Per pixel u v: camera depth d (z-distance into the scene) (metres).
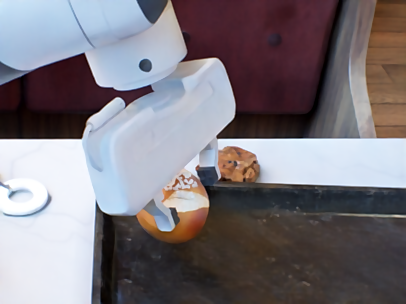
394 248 0.803
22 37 0.525
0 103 1.243
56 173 0.851
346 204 0.838
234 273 0.746
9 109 1.255
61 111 1.273
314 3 1.221
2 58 0.536
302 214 0.831
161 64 0.634
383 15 3.135
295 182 0.885
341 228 0.821
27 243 0.754
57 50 0.542
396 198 0.843
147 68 0.621
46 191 0.811
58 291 0.707
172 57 0.640
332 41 1.301
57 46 0.538
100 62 0.637
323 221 0.827
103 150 0.617
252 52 1.258
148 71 0.622
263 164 0.908
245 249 0.776
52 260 0.739
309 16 1.234
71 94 1.253
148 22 0.543
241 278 0.742
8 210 0.781
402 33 3.010
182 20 1.202
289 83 1.308
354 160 0.935
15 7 0.515
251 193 0.822
